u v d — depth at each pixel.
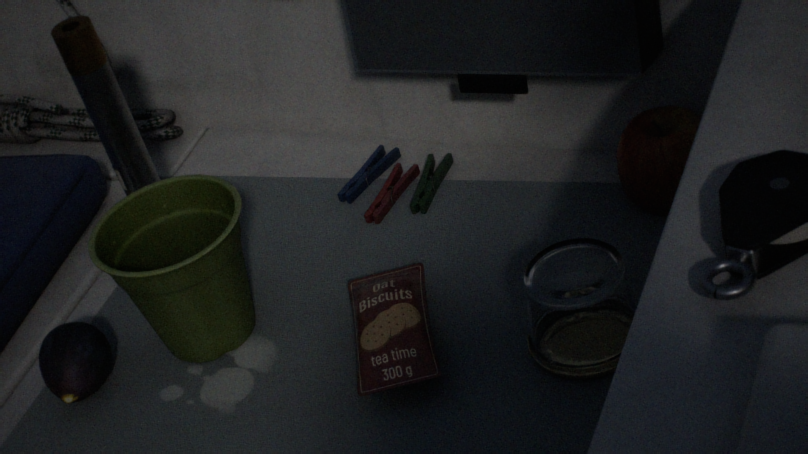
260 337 1.089
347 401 1.008
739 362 0.644
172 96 1.361
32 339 1.163
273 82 1.295
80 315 1.172
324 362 1.047
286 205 1.220
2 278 1.159
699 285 0.690
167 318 1.043
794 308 0.662
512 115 1.191
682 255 0.711
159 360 1.098
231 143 1.325
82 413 1.072
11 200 1.241
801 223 0.676
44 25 1.394
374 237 1.152
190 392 1.059
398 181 1.191
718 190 0.744
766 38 0.843
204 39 1.308
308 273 1.137
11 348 1.161
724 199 0.702
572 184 1.140
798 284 0.673
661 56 1.101
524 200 1.140
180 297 1.025
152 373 1.088
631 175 1.063
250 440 1.002
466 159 1.207
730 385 0.634
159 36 1.332
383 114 1.254
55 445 1.051
